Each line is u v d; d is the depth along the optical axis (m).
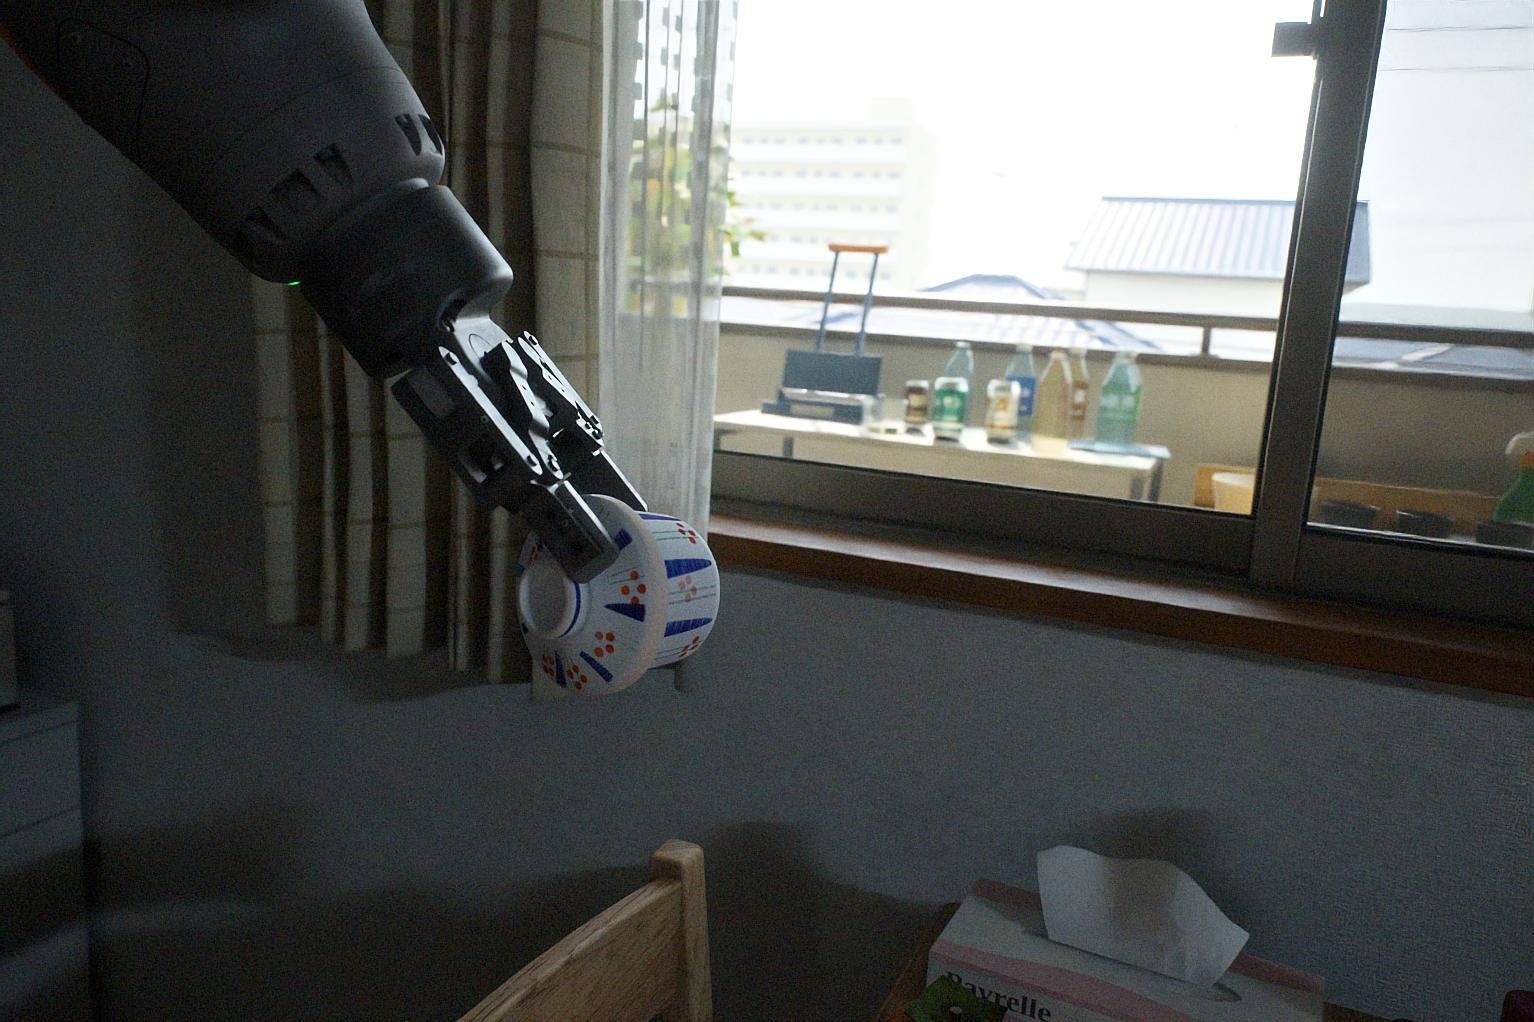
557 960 0.635
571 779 1.140
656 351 0.980
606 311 1.010
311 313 1.069
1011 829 0.955
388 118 0.436
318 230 0.436
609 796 1.123
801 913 1.051
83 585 1.412
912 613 0.965
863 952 1.030
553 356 0.909
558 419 0.511
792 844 1.045
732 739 1.056
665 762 1.090
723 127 0.897
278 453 1.079
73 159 1.312
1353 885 0.850
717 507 1.120
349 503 1.032
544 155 0.880
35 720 1.365
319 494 1.112
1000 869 0.964
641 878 1.121
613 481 0.526
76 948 1.457
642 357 0.968
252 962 1.379
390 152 0.435
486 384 0.447
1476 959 0.823
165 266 1.275
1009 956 0.749
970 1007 0.670
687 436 0.944
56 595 1.436
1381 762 0.831
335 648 1.249
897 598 0.969
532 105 0.872
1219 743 0.876
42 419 1.400
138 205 1.279
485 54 0.922
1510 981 0.816
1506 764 0.798
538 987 0.616
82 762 1.462
